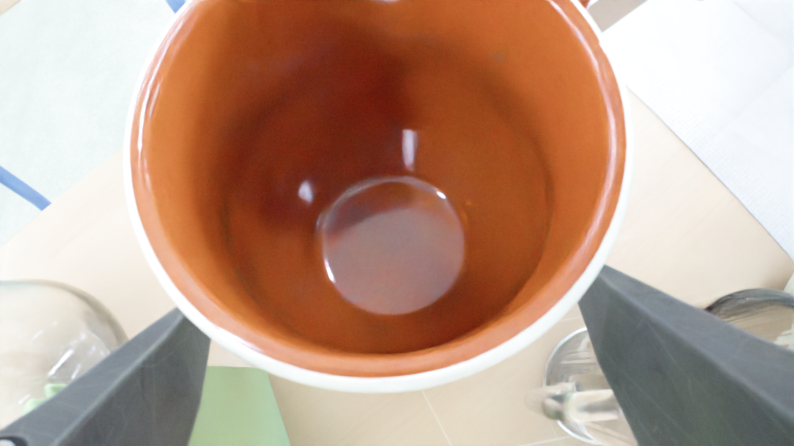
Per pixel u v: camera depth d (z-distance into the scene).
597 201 0.077
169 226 0.081
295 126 0.160
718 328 0.068
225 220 0.128
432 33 0.121
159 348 0.082
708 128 0.232
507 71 0.116
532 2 0.090
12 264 0.248
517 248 0.160
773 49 0.241
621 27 0.253
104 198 0.254
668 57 0.245
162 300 0.234
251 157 0.147
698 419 0.065
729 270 0.212
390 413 0.209
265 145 0.152
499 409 0.205
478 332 0.073
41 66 1.263
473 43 0.116
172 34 0.087
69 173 1.147
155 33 1.247
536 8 0.090
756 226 0.216
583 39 0.084
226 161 0.124
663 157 0.231
